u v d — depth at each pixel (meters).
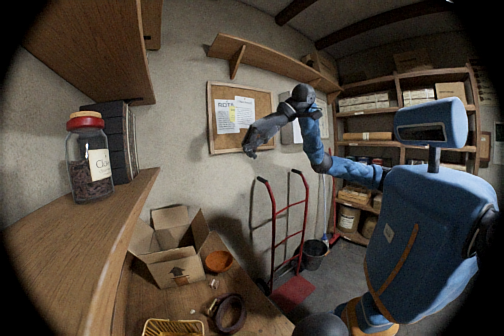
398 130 0.257
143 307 0.252
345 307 0.399
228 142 0.838
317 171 0.521
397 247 0.226
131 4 0.088
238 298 0.328
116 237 0.089
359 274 0.924
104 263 0.056
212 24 0.693
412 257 0.160
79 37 0.081
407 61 0.636
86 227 0.089
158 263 0.350
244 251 0.995
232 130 0.844
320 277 1.056
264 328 0.237
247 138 0.378
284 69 0.942
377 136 1.124
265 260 1.133
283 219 1.188
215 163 0.824
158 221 0.565
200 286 0.398
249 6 0.811
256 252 1.062
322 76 1.010
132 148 0.381
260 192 1.020
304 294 0.900
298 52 1.151
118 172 0.281
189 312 0.281
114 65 0.212
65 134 0.188
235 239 0.941
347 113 1.367
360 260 1.097
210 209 0.828
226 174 0.868
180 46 0.623
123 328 0.142
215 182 0.834
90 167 0.153
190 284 0.402
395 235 0.251
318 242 1.332
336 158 0.504
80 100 0.242
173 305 0.295
